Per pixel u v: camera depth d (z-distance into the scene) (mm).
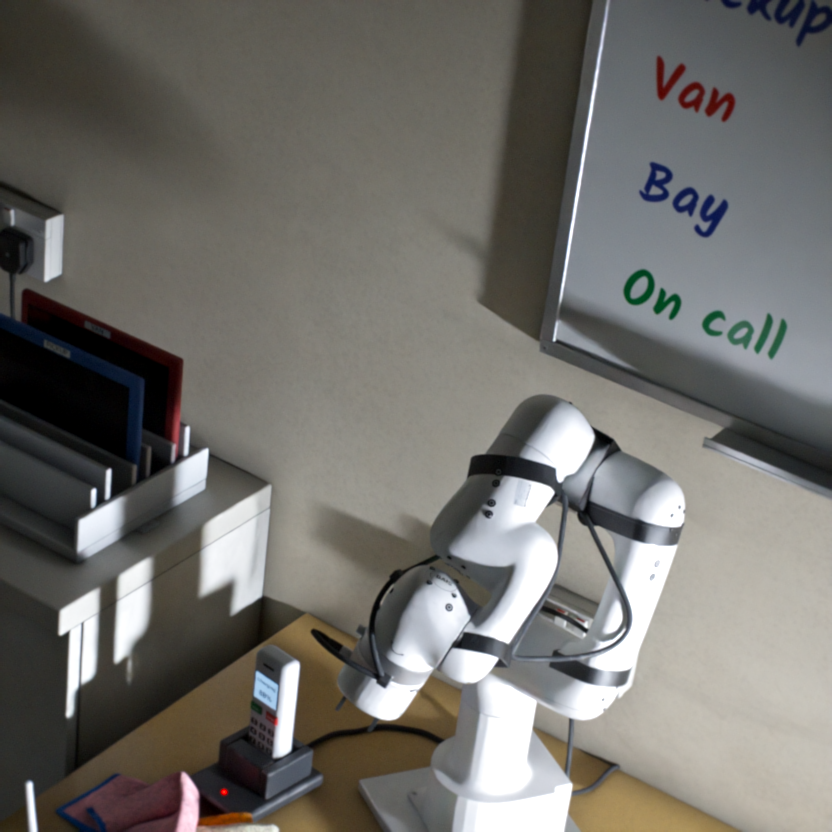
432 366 2594
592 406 2483
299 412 2741
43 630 2590
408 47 2451
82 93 2758
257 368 2755
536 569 2207
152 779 2541
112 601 2607
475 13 2385
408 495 2687
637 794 2611
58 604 2538
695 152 2278
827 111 2177
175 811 2480
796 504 2375
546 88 2368
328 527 2783
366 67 2494
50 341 2666
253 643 2920
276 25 2546
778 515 2393
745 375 2339
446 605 2185
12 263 2859
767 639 2460
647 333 2391
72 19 2723
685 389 2389
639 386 2416
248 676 2727
